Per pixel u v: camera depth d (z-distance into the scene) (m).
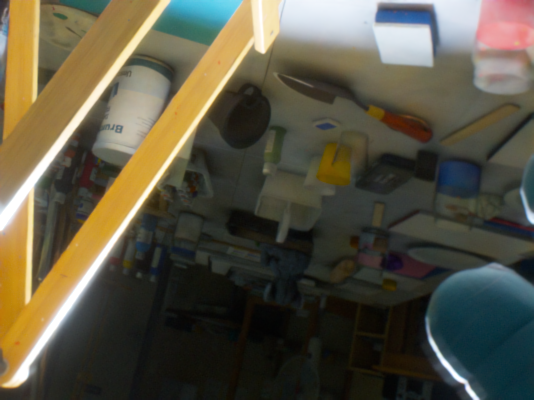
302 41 1.123
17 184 0.546
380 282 2.695
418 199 1.679
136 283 6.939
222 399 6.140
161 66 1.338
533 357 0.079
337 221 2.061
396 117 1.249
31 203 0.847
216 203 2.257
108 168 1.872
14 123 0.883
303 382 4.481
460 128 1.256
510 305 0.083
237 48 0.846
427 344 4.341
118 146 1.273
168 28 1.209
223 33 0.857
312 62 1.180
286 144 1.578
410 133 1.260
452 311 0.085
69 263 0.781
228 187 2.043
